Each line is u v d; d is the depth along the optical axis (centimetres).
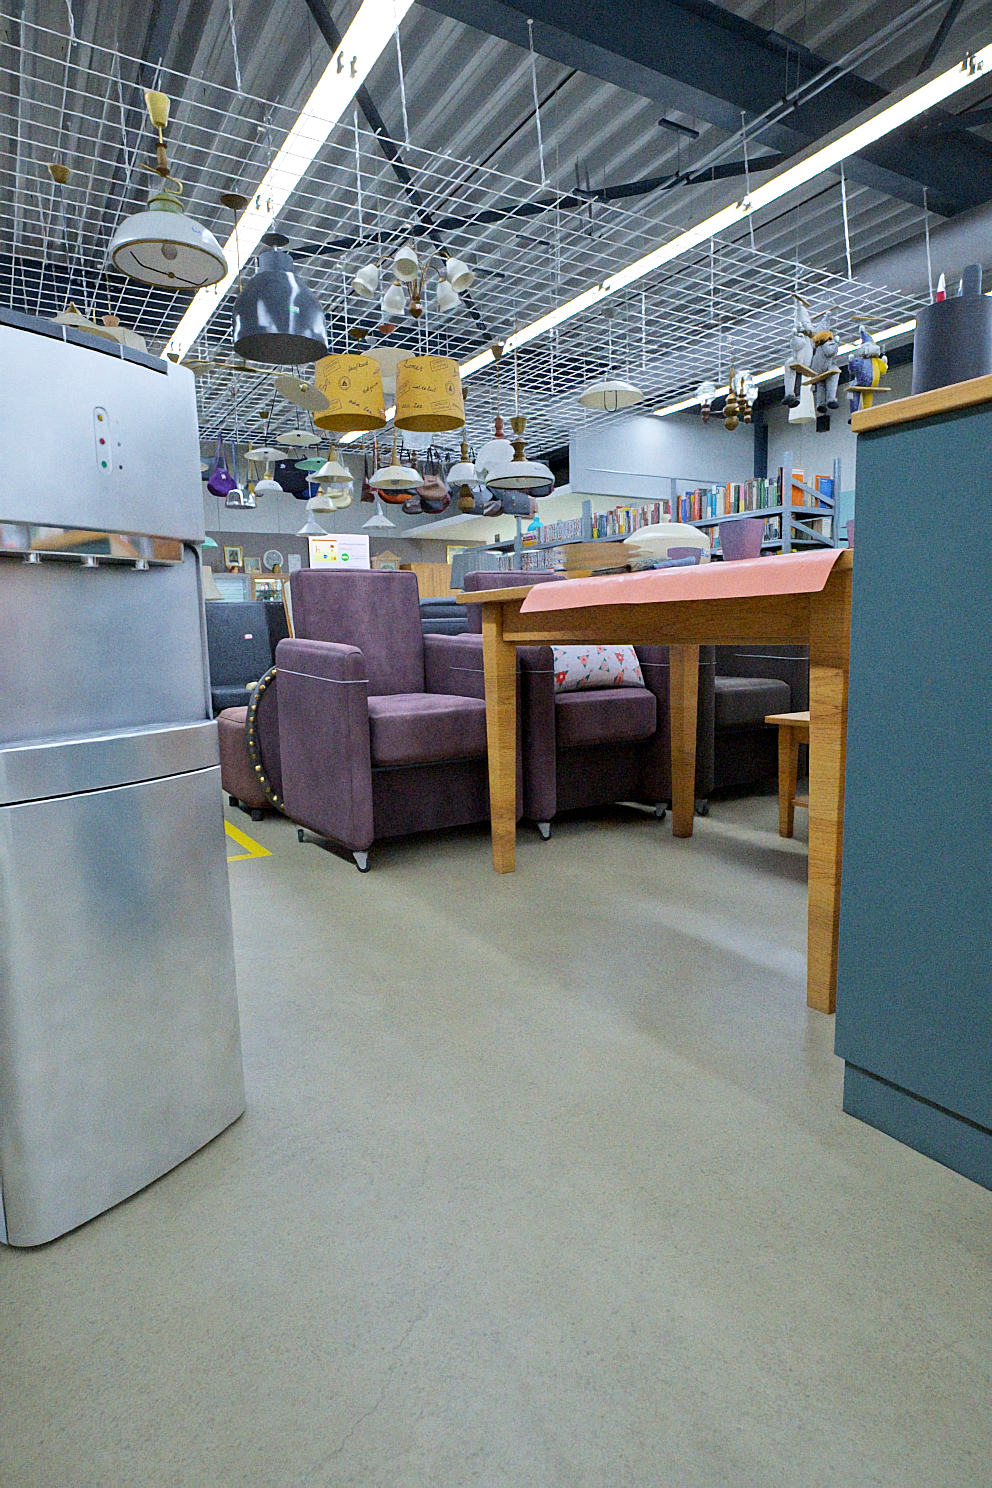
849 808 104.2
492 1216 92.3
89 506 87.3
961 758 91.2
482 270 721.3
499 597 203.5
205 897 104.3
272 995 152.6
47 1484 64.5
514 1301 80.3
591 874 224.2
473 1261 85.7
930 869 95.5
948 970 94.7
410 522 1512.2
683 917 188.1
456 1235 89.5
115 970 92.9
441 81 519.2
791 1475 63.3
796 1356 73.4
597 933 179.8
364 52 403.4
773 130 494.7
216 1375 73.2
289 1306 80.5
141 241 310.2
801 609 136.8
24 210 654.1
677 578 147.7
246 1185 98.8
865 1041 105.2
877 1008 103.2
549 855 244.8
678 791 259.3
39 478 82.8
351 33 399.7
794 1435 66.4
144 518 93.3
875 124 471.7
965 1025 93.6
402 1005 147.1
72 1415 70.0
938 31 463.9
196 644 106.8
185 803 100.6
